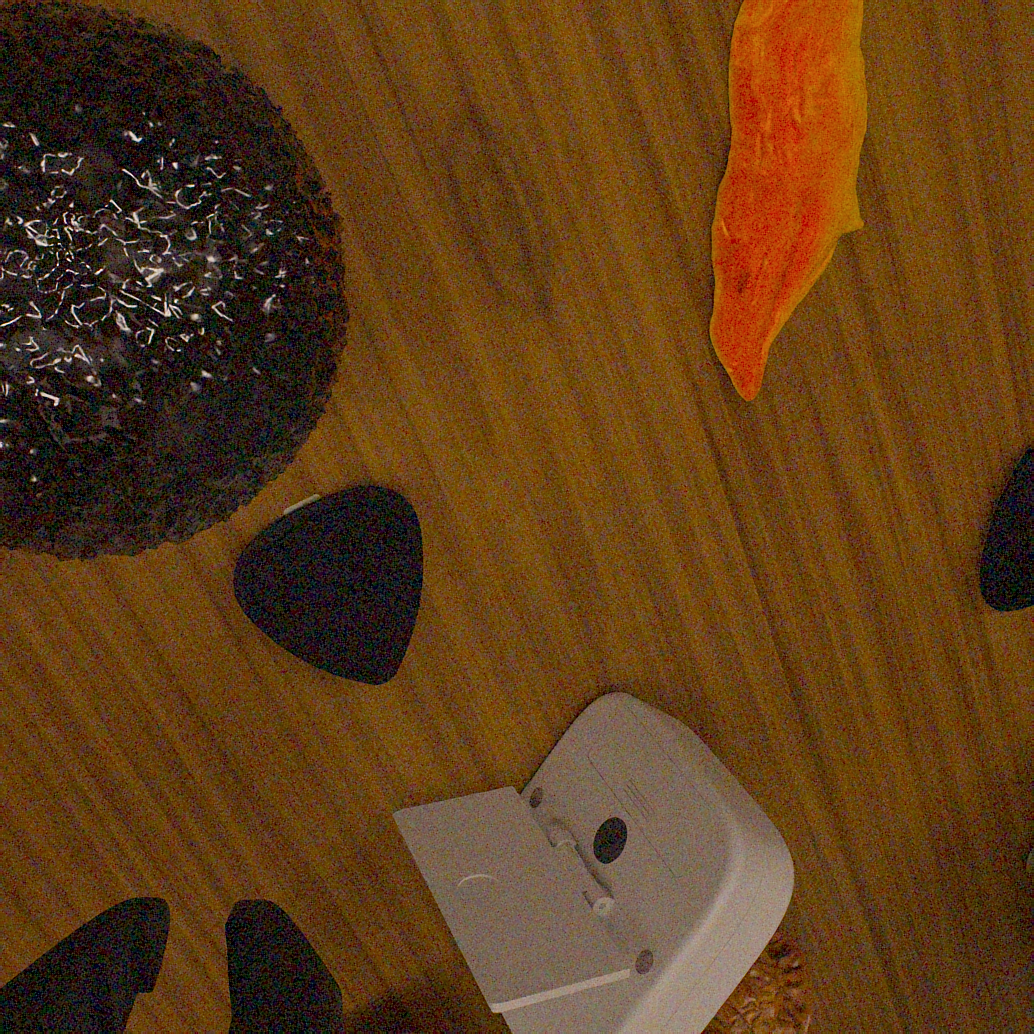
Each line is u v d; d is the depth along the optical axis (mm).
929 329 334
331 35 257
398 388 290
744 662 355
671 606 339
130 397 172
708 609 344
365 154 268
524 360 298
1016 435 357
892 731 385
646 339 307
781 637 356
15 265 165
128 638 290
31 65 171
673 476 324
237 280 176
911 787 397
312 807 324
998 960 444
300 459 288
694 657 348
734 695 358
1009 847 424
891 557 359
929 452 349
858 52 294
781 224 298
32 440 170
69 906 311
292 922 188
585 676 338
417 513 303
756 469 332
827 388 330
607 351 304
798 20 284
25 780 295
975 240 328
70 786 299
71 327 167
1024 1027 465
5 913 306
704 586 340
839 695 372
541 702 336
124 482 177
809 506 342
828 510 345
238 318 177
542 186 284
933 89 308
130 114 172
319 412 198
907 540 358
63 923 313
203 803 313
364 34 259
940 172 317
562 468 312
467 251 283
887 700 379
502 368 297
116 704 296
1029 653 392
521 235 286
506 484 309
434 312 286
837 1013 426
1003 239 331
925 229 322
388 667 309
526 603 323
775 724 368
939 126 312
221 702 305
